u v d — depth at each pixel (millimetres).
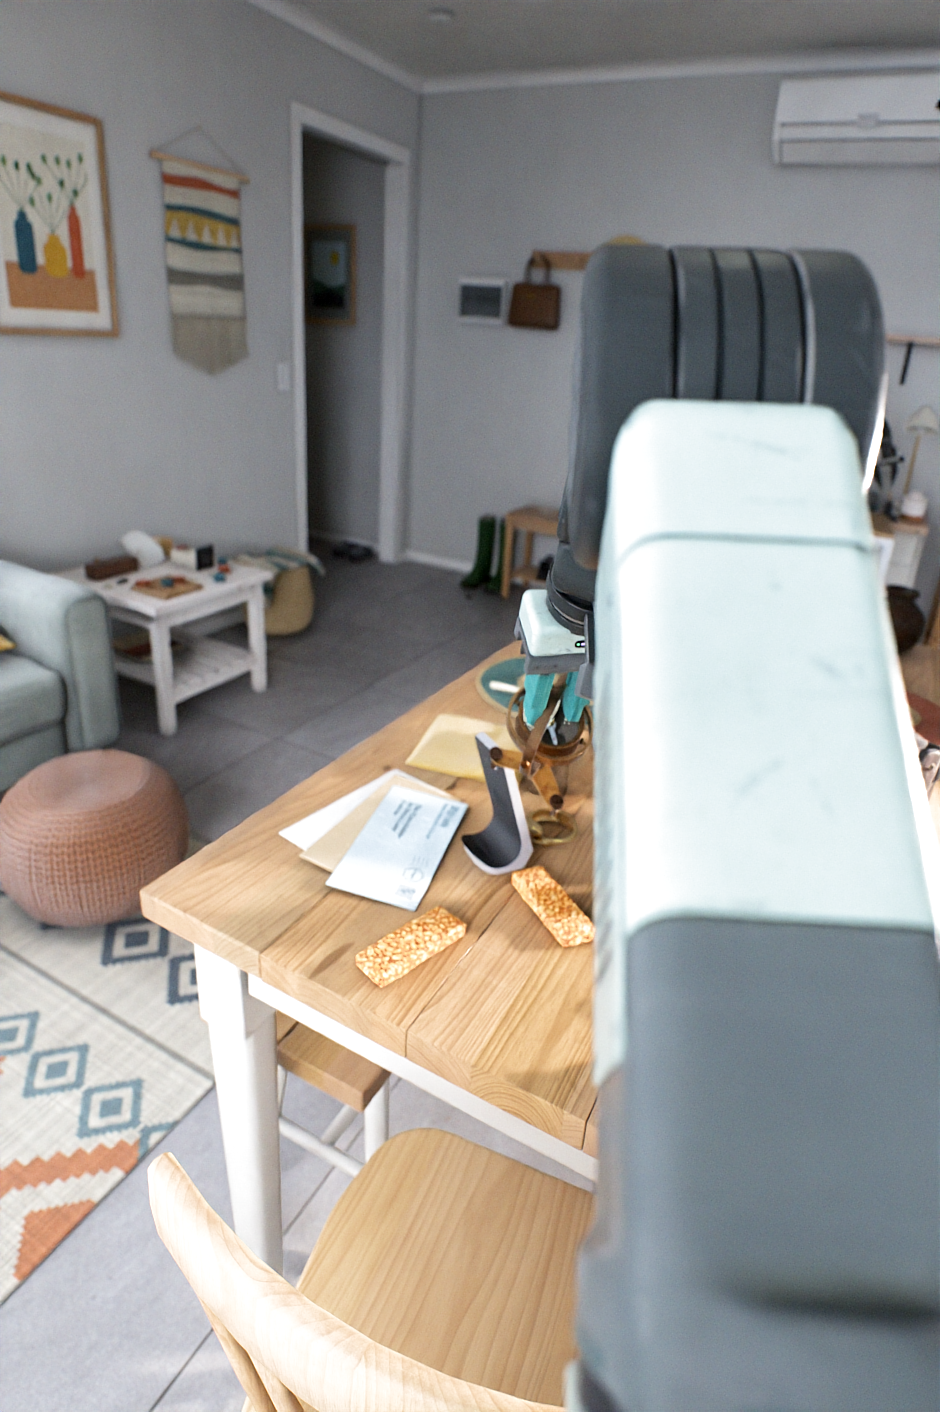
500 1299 818
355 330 5047
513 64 3998
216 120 3255
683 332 237
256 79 3388
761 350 236
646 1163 152
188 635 3352
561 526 591
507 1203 914
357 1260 843
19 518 2876
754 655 197
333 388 5252
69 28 2639
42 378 2838
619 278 242
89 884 1838
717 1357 132
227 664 3102
